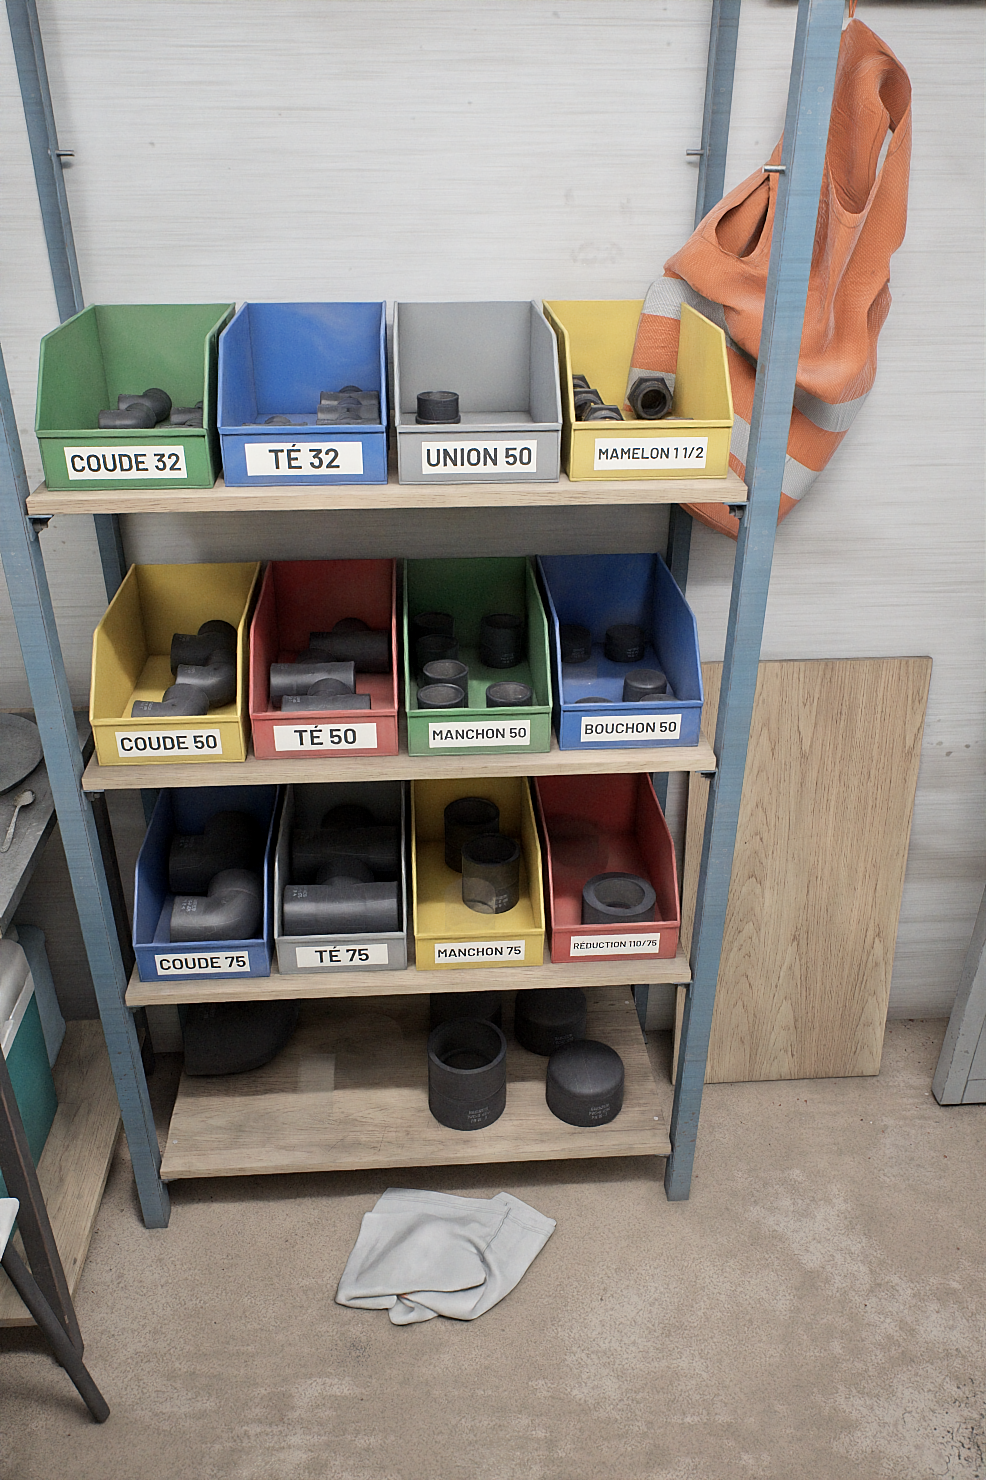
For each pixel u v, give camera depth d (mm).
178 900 1669
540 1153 1847
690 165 1516
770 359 1253
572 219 1539
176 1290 1776
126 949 2015
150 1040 2150
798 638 1868
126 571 1734
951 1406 1621
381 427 1293
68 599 1755
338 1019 2109
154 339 1539
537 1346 1698
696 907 1655
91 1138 1884
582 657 1742
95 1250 1837
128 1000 1638
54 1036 2026
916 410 1696
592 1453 1564
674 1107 1845
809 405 1549
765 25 1444
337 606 1748
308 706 1498
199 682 1572
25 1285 1425
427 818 1941
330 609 1749
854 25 1405
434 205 1520
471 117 1473
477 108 1468
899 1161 1993
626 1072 1997
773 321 1234
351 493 1300
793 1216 1895
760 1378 1656
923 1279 1795
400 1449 1569
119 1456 1560
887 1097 2120
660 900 1790
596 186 1522
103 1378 1654
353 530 1731
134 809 1946
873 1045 2139
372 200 1513
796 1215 1897
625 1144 1860
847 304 1511
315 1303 1757
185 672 1575
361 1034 2076
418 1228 1822
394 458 1424
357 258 1546
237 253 1533
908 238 1578
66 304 1547
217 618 1740
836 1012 2109
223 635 1698
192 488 1312
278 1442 1576
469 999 1984
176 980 1661
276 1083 1973
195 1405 1621
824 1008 2104
